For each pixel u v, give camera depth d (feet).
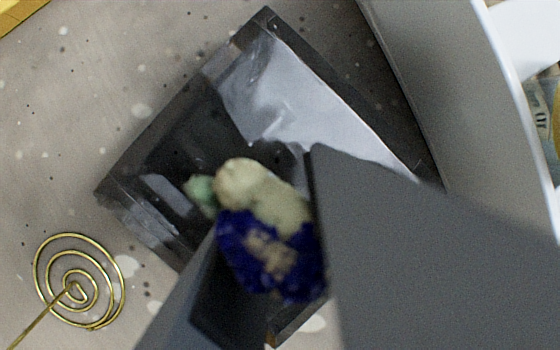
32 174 0.373
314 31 0.387
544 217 0.246
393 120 0.405
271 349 0.421
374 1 0.344
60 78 0.365
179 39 0.375
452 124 0.330
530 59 0.243
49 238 0.377
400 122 0.406
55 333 0.394
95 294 0.389
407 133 0.408
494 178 0.299
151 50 0.373
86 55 0.366
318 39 0.388
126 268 0.393
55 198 0.379
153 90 0.378
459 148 0.339
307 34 0.386
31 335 0.391
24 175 0.372
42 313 0.298
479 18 0.217
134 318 0.401
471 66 0.255
